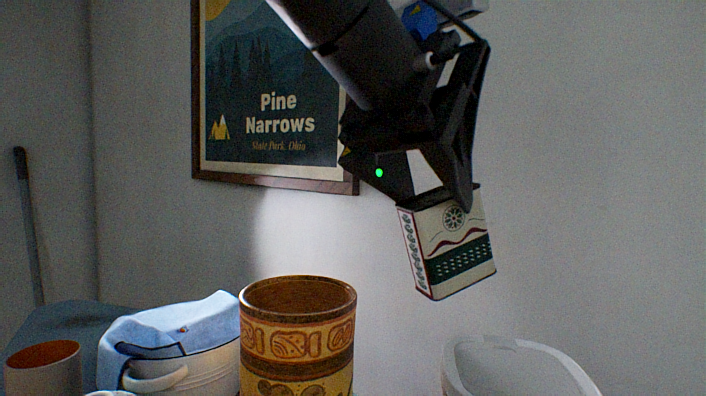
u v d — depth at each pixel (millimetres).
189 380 474
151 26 1010
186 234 961
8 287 1178
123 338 522
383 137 241
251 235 795
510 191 468
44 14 1186
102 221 1307
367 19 214
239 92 778
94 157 1318
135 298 1175
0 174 1139
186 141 934
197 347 539
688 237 368
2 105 1128
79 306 849
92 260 1355
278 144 714
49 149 1227
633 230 395
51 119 1224
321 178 651
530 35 444
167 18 956
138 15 1053
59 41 1222
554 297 445
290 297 481
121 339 519
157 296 1081
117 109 1176
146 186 1084
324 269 671
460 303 517
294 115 683
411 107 228
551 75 433
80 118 1287
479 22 480
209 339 557
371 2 214
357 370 637
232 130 801
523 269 464
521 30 450
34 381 466
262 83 732
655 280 386
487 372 338
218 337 566
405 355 577
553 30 429
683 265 372
